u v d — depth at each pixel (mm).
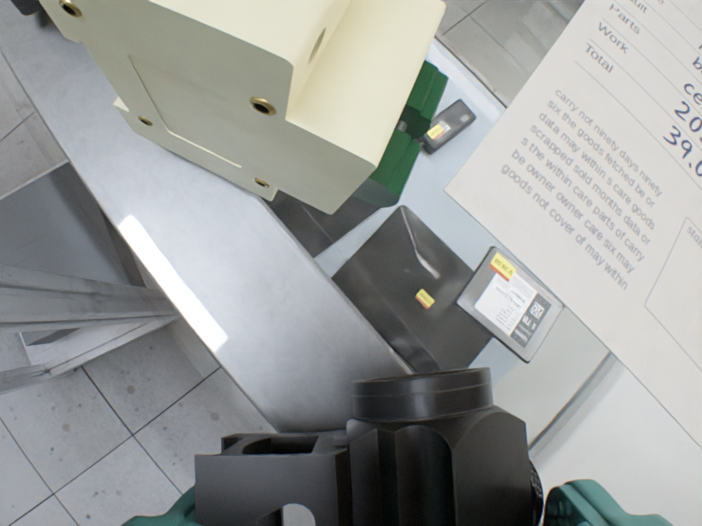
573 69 140
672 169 131
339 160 73
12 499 928
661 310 119
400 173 84
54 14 69
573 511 67
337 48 71
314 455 80
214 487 80
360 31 72
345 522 76
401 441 79
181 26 54
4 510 919
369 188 88
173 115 96
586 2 147
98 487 943
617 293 121
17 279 296
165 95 85
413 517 73
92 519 922
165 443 972
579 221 127
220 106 77
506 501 76
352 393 97
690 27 146
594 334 119
